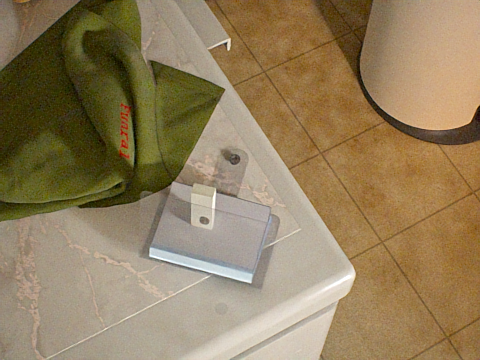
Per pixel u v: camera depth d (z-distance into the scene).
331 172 2.056
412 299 1.931
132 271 1.016
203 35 1.183
